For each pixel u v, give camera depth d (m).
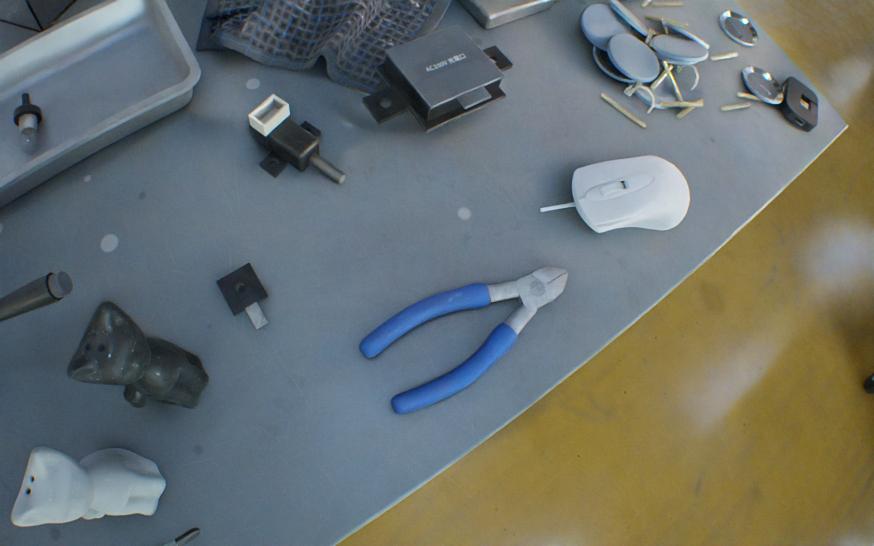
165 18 0.358
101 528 0.255
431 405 0.325
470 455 1.020
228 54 0.397
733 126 0.478
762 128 0.488
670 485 1.067
